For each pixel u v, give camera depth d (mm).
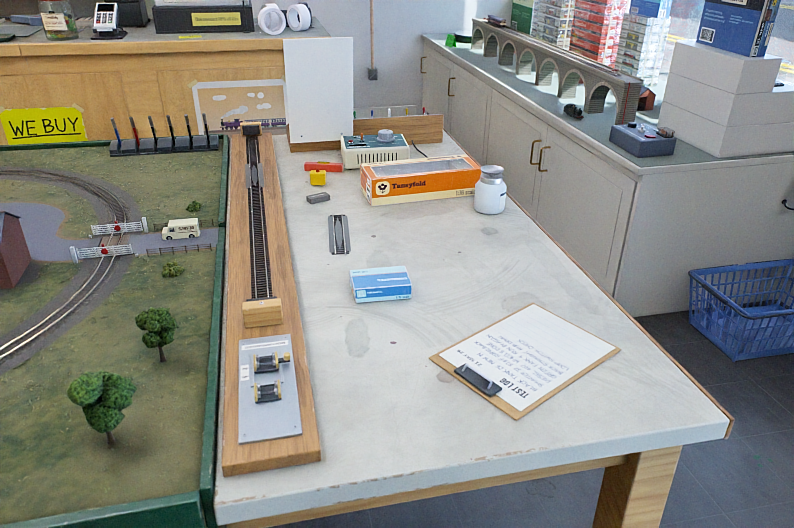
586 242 2529
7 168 1453
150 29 2765
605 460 802
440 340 865
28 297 961
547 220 2861
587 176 2469
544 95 2977
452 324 900
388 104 4784
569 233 2664
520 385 775
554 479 1717
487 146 3533
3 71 2470
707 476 1733
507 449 688
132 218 1216
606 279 2412
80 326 893
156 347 849
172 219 1210
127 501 626
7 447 690
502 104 3256
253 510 635
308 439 675
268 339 829
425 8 4511
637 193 2158
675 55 2353
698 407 749
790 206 2323
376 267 1047
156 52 2516
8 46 2401
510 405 745
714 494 1679
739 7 2093
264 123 2769
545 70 3105
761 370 2140
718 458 1791
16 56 2455
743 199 2260
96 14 2539
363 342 861
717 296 2152
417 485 671
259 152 1508
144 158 1519
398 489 667
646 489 817
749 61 2036
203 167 1467
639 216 2197
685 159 2177
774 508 1643
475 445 692
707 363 2171
